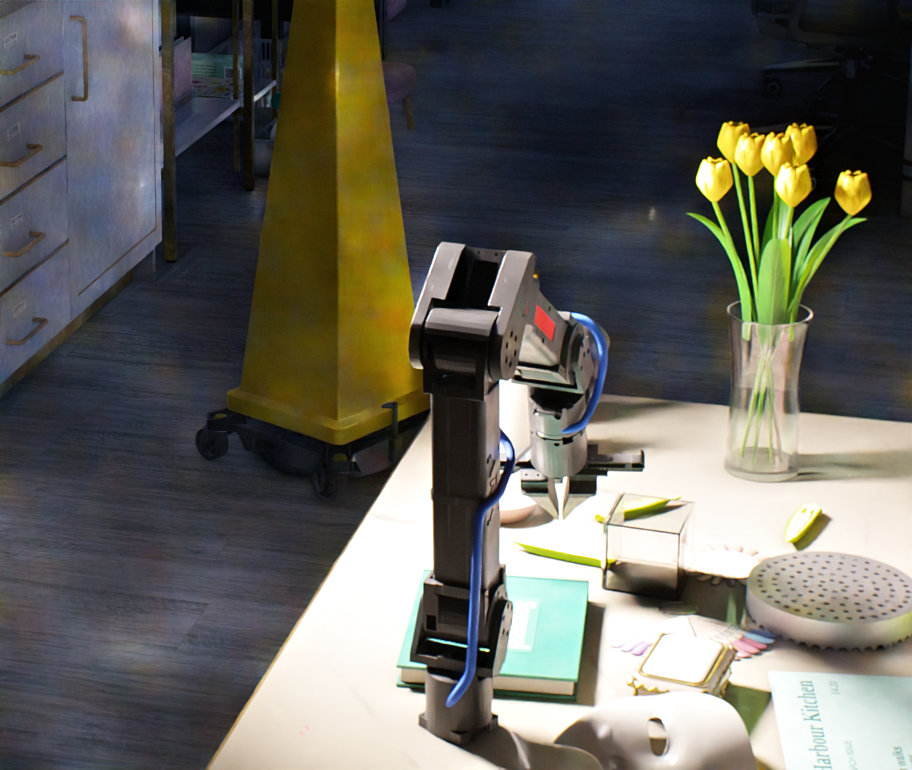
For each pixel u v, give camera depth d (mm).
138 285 6009
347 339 4682
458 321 2092
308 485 4778
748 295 2728
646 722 2128
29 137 5106
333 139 4615
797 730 2191
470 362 2084
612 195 6775
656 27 8950
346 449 4712
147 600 4278
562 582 2453
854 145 7293
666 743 2181
